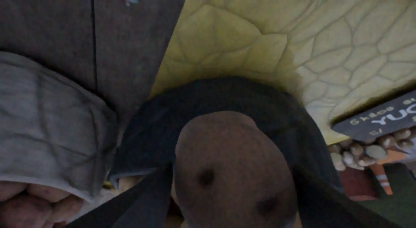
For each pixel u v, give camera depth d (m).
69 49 0.340
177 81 0.389
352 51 0.296
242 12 0.256
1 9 0.282
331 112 0.442
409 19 0.247
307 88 0.377
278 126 0.278
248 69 0.344
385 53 0.294
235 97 0.300
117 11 0.271
